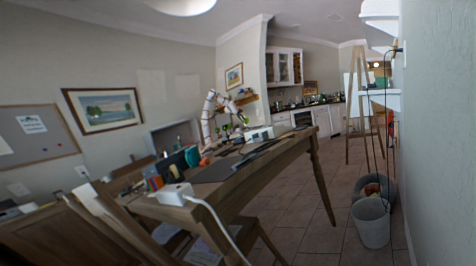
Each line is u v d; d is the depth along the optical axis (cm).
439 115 28.3
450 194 26.3
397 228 114.0
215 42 103.7
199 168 32.5
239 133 149.4
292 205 135.0
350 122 432.4
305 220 117.6
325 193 100.6
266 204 132.7
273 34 193.2
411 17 39.3
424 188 45.6
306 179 185.1
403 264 86.1
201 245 28.7
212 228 18.2
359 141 345.5
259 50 151.6
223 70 141.1
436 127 30.7
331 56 370.4
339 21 238.7
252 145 55.7
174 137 73.4
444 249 30.5
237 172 28.3
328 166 221.8
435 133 31.7
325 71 366.8
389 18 65.7
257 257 75.7
